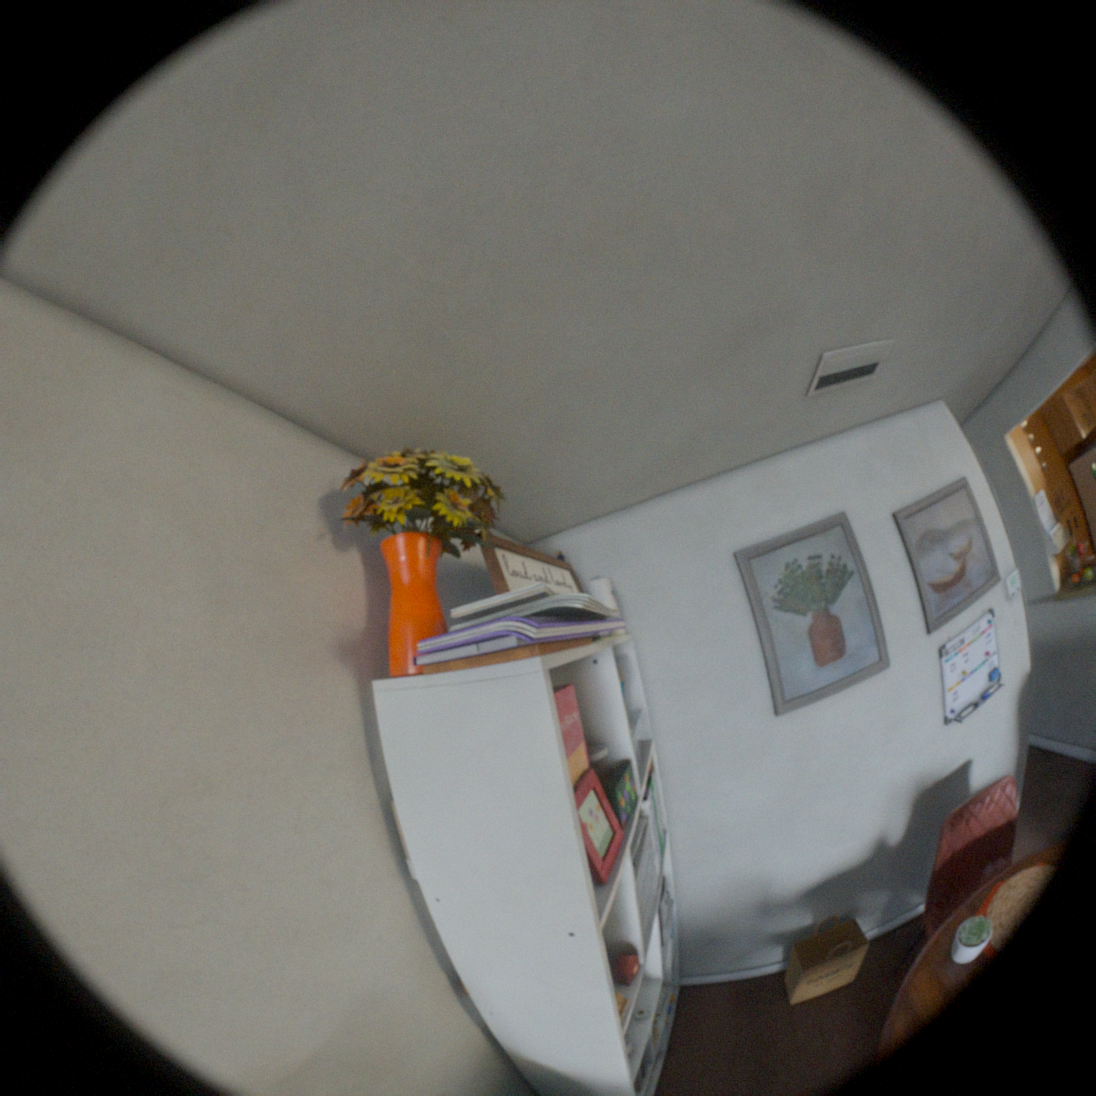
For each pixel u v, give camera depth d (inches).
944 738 12.43
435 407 20.79
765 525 35.23
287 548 15.71
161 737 5.87
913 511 22.17
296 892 7.21
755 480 36.81
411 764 14.11
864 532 27.30
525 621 10.47
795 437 31.34
